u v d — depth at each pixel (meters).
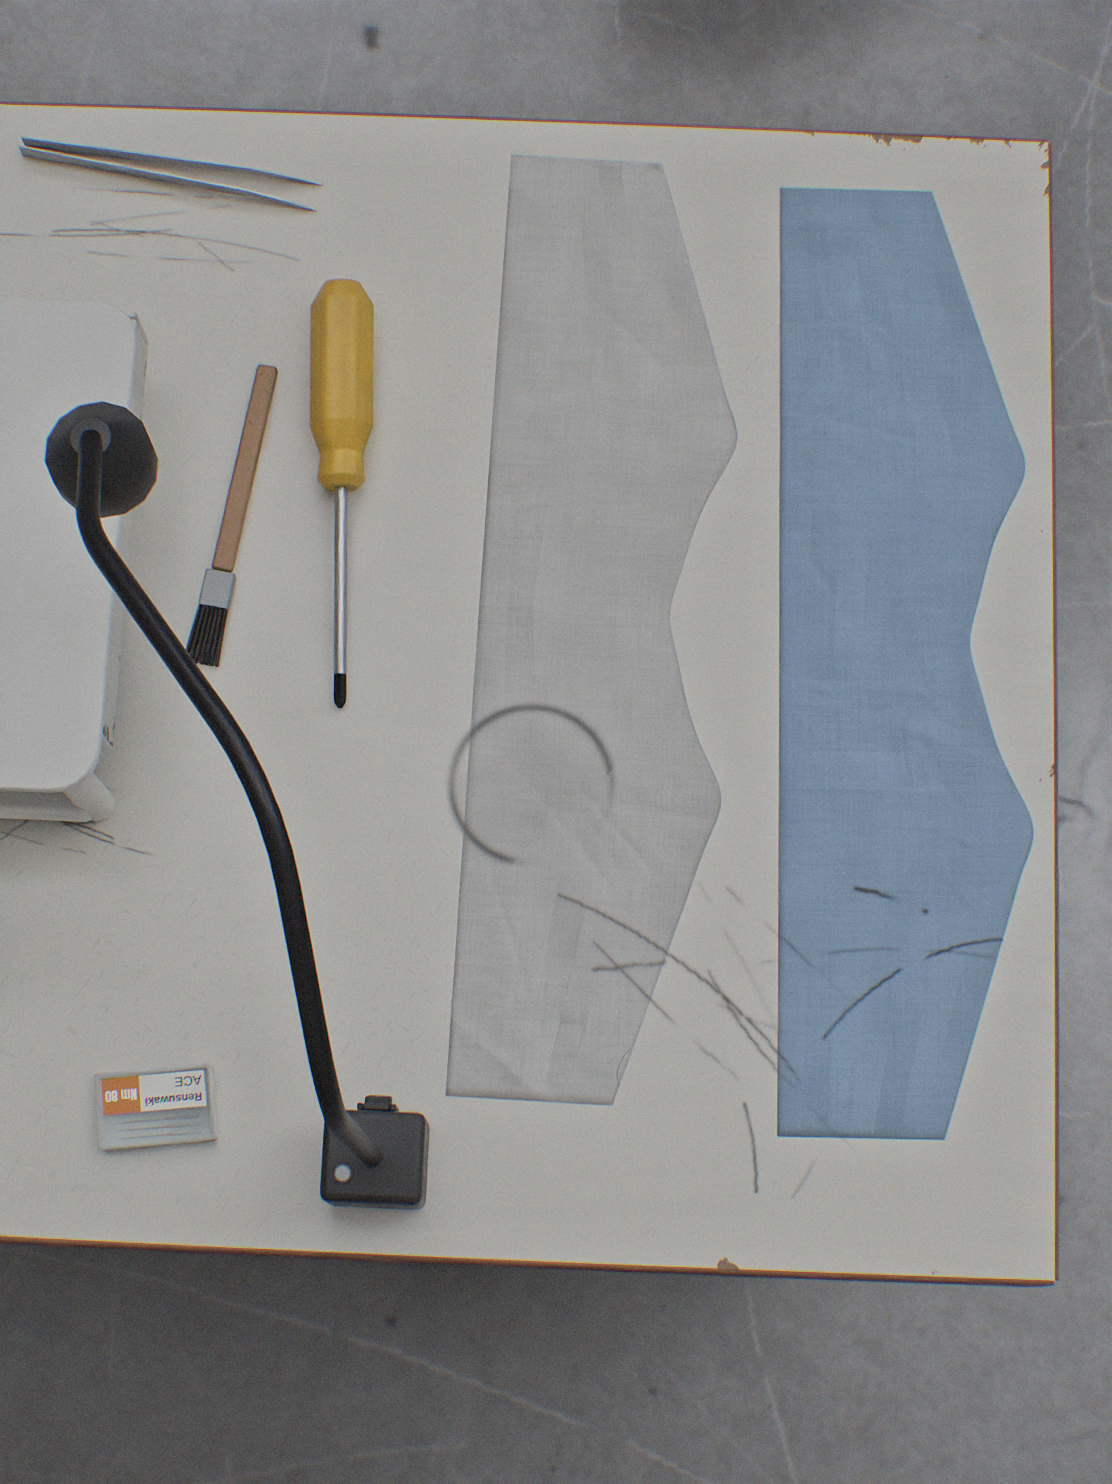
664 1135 1.122
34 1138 1.121
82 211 1.230
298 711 1.169
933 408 1.205
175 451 1.200
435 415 1.204
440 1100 1.125
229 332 1.214
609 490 1.195
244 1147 1.120
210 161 1.236
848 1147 1.120
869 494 1.194
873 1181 1.117
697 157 1.237
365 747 1.165
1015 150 1.239
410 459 1.199
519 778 1.161
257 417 1.197
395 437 1.201
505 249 1.225
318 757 1.163
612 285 1.220
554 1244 1.110
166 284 1.221
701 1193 1.115
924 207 1.230
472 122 1.242
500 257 1.224
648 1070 1.129
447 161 1.237
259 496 1.194
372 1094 1.126
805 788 1.160
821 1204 1.114
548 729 1.166
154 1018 1.134
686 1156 1.119
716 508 1.193
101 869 1.150
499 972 1.139
